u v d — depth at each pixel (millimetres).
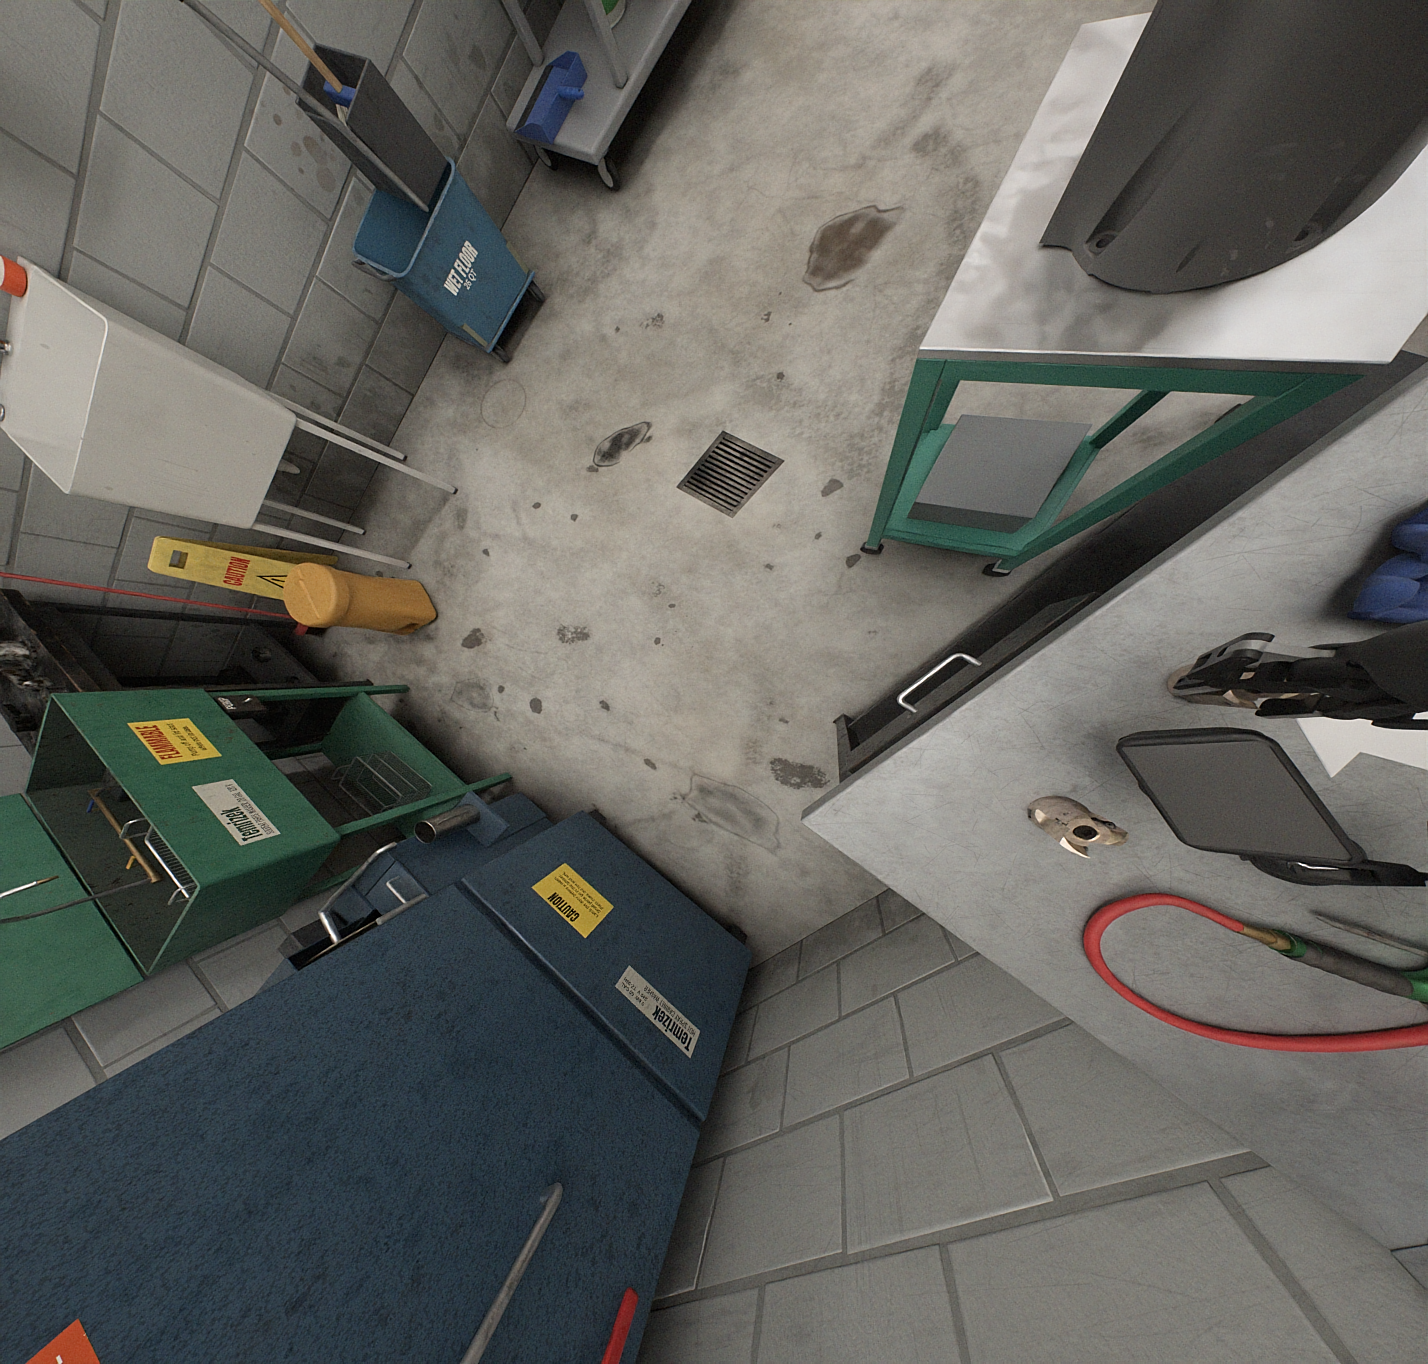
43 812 1197
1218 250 326
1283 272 336
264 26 972
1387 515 281
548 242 1459
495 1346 514
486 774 1829
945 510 877
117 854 1202
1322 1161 326
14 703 1425
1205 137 284
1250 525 304
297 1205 526
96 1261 436
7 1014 897
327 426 1634
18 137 896
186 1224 478
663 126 1283
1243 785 253
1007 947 387
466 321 1376
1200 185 300
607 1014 947
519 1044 800
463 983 840
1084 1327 393
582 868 1298
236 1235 488
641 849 1585
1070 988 373
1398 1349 296
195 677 2007
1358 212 313
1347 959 295
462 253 1236
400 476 1825
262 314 1307
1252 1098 337
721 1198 783
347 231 1288
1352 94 247
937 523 951
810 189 1161
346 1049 670
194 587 1766
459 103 1239
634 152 1322
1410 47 229
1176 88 279
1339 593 292
